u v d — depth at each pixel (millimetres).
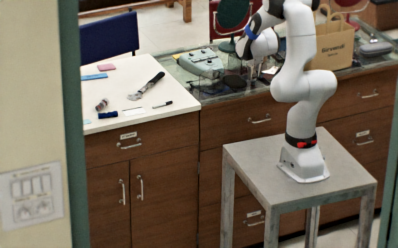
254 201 4592
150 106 4170
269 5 3679
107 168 4143
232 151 3948
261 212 4643
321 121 4554
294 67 3647
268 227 3677
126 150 4145
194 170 4353
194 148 4299
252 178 3775
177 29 7099
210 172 4398
